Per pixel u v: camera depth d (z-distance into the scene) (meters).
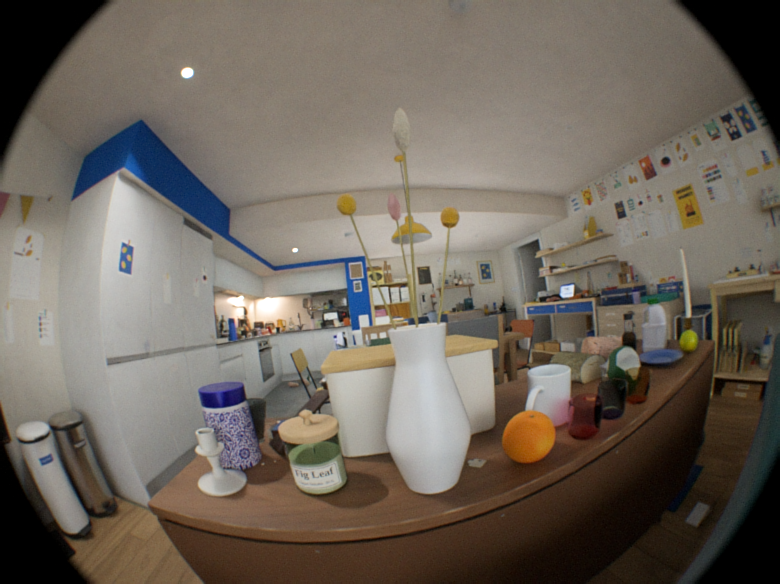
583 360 0.532
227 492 0.256
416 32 0.872
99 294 0.795
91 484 0.453
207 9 0.397
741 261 0.757
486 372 0.431
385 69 1.157
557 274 3.771
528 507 0.243
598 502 0.264
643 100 0.959
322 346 4.678
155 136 1.068
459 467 0.276
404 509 0.248
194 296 1.915
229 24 0.556
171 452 1.155
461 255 5.433
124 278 1.018
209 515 0.200
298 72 1.062
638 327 1.757
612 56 0.699
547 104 1.398
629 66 0.705
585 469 0.259
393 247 4.461
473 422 0.422
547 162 2.317
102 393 0.757
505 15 0.679
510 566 0.235
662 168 1.508
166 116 0.968
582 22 0.543
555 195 3.234
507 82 1.238
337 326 4.759
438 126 1.794
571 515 0.254
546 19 0.626
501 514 0.237
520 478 0.264
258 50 0.806
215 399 0.333
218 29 0.556
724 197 0.815
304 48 0.890
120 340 0.943
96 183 0.791
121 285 0.989
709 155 0.823
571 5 0.454
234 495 0.258
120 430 0.762
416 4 0.673
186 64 0.673
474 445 0.384
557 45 0.800
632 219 2.163
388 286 5.151
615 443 0.275
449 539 0.226
